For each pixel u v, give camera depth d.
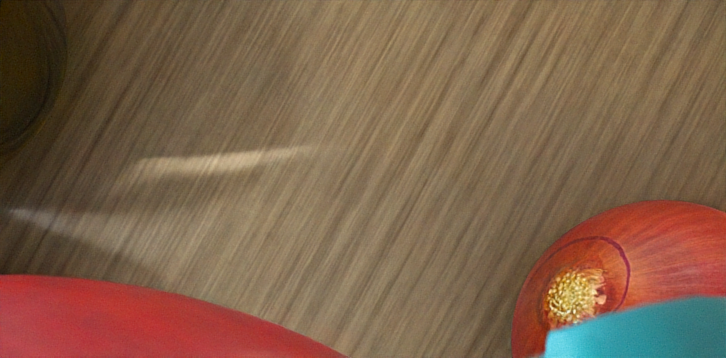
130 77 0.355
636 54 0.355
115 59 0.356
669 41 0.356
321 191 0.352
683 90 0.354
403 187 0.352
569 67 0.355
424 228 0.351
